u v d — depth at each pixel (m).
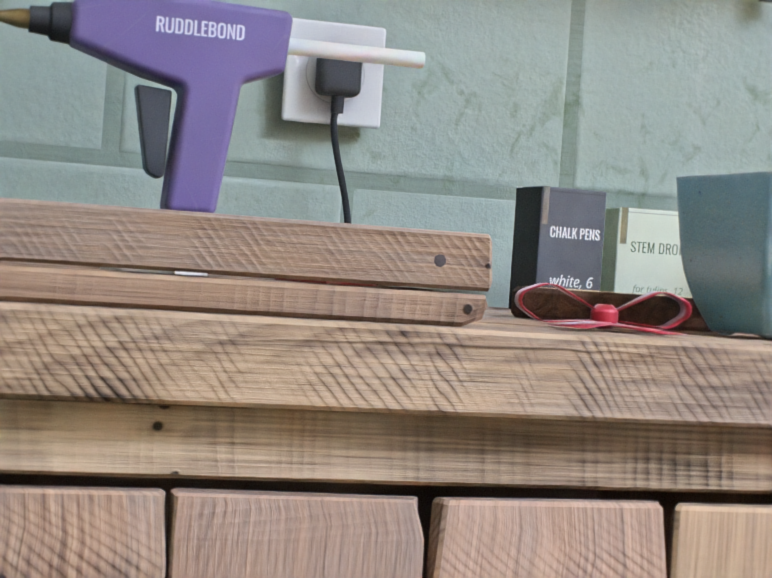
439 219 1.376
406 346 0.722
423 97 1.368
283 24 1.043
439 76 1.371
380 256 0.740
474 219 1.385
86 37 1.008
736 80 1.451
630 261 1.330
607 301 0.962
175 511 0.695
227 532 0.702
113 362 0.685
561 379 0.743
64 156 1.286
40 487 0.689
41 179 1.279
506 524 0.742
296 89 1.315
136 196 1.301
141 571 0.691
